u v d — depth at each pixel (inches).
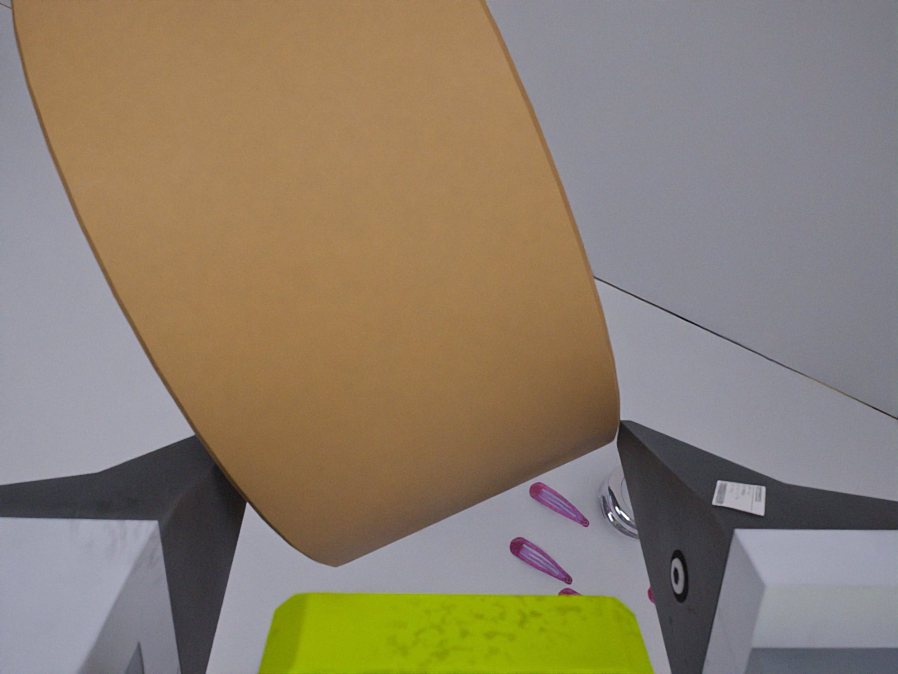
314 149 4.47
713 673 4.29
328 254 4.57
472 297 4.79
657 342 25.40
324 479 5.25
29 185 26.82
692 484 4.82
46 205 26.41
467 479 5.87
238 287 4.55
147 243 4.46
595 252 25.74
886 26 16.23
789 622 3.76
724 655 4.14
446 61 4.48
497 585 20.69
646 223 23.68
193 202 4.46
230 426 4.82
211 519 4.96
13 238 25.54
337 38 4.49
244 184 4.47
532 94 22.16
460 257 4.69
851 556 3.87
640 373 24.70
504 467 5.96
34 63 4.61
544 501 21.95
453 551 21.09
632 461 6.06
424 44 4.48
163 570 4.08
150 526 3.93
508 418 5.43
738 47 18.16
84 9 4.71
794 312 23.41
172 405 22.75
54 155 4.47
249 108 4.47
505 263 4.75
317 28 4.49
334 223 4.53
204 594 4.83
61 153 4.46
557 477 22.52
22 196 26.53
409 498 5.75
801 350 24.44
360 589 20.34
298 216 4.50
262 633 19.54
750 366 25.19
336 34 4.49
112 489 4.46
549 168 4.61
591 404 5.66
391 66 4.47
